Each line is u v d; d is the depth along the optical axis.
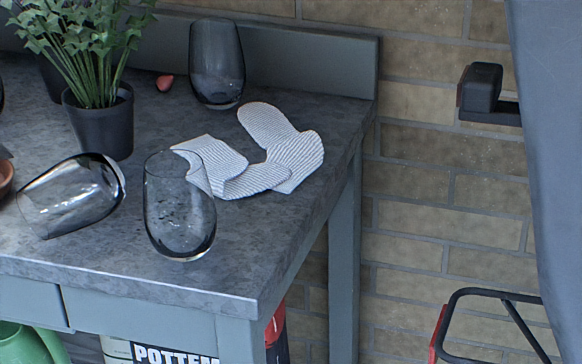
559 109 0.801
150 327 1.133
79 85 1.173
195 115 1.345
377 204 1.527
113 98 1.234
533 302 1.193
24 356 1.542
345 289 1.577
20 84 1.413
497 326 1.620
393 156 1.462
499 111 0.959
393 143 1.448
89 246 1.099
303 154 1.246
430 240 1.544
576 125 0.804
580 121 0.800
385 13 1.320
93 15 1.119
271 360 1.483
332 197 1.371
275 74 1.400
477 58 1.326
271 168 1.216
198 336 1.121
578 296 0.905
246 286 1.045
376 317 1.680
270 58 1.385
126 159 1.250
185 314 1.103
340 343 1.658
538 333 1.606
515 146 1.397
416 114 1.406
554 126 0.811
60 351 1.522
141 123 1.325
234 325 1.084
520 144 1.393
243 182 1.196
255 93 1.399
